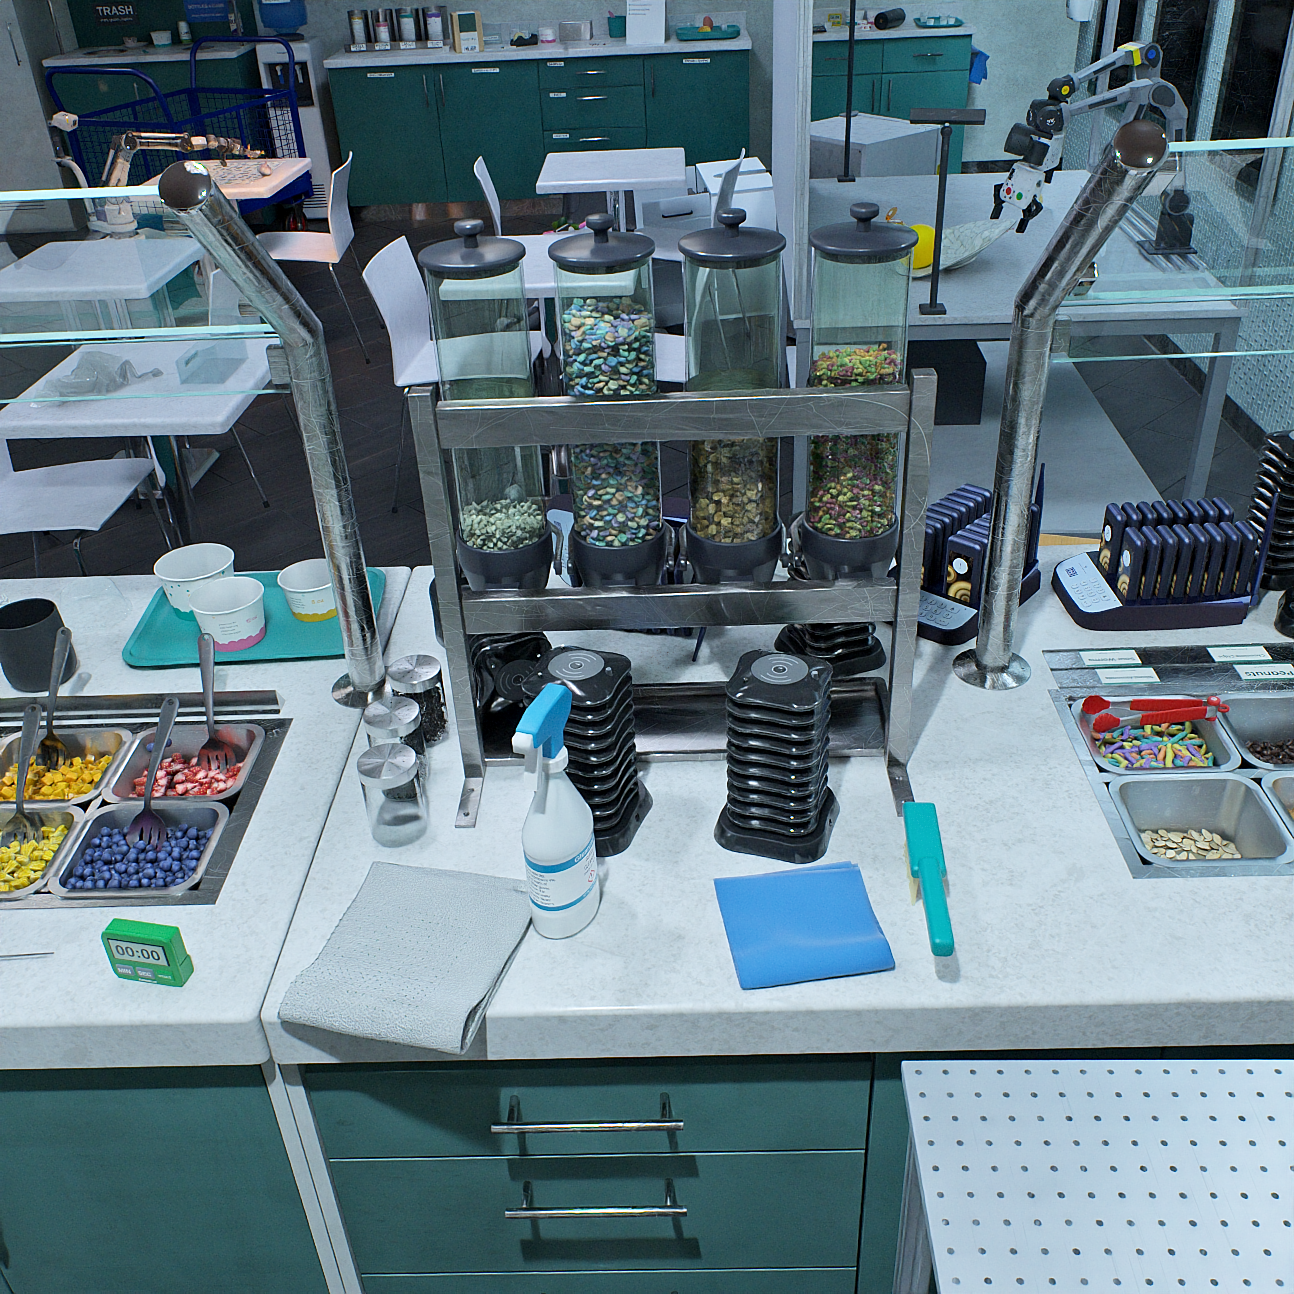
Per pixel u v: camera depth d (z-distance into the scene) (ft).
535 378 16.099
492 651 5.292
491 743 5.352
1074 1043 4.173
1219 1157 3.638
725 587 4.748
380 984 4.114
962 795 4.950
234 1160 4.651
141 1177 4.710
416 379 13.302
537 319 15.445
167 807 5.072
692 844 4.775
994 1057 4.334
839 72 23.974
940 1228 3.490
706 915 4.457
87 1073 4.405
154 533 13.771
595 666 4.561
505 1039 4.193
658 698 5.581
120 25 24.870
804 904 4.437
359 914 4.474
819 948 4.203
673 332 18.691
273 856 4.819
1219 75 14.971
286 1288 5.080
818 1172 4.676
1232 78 14.642
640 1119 4.357
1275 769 5.005
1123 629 5.891
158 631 6.258
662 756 5.184
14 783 5.389
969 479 12.271
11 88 24.100
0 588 6.727
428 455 4.402
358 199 24.796
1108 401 15.760
